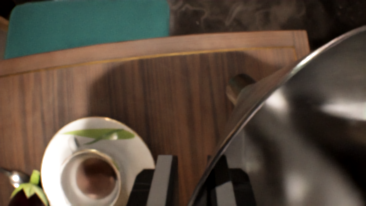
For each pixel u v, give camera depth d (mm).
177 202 111
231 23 1252
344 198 168
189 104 468
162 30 756
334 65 138
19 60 460
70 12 744
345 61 130
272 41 481
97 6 750
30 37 733
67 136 441
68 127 440
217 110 470
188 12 1246
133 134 444
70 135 442
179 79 470
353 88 150
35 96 458
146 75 468
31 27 735
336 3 1286
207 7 1251
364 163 164
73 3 750
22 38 733
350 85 150
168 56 471
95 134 446
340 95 161
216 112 469
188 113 467
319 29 1271
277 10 1266
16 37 734
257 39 480
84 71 464
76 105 460
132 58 469
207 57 474
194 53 474
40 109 457
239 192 95
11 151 450
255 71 476
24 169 449
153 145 462
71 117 459
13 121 453
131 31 746
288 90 186
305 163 184
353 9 1290
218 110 470
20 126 453
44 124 456
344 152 172
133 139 444
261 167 186
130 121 463
